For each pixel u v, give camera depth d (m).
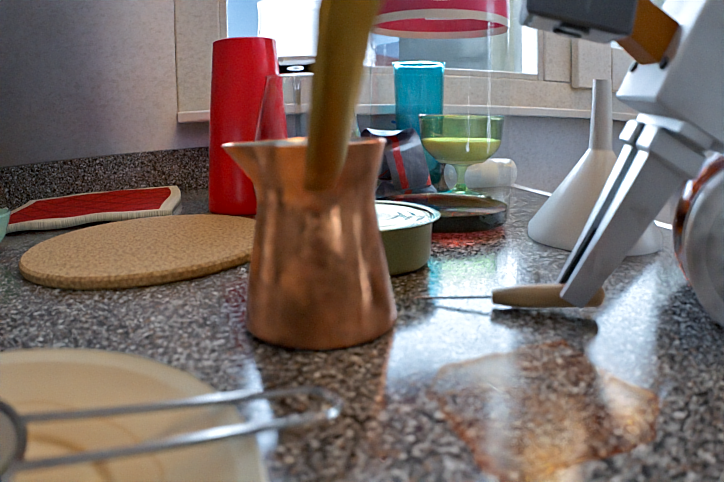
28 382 0.148
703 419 0.140
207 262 0.298
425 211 0.324
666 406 0.150
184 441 0.109
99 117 0.618
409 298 0.256
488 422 0.151
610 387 0.165
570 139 0.814
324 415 0.126
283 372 0.185
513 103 0.802
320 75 0.103
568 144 0.815
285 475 0.130
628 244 0.203
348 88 0.108
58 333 0.219
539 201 0.522
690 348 0.188
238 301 0.257
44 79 0.584
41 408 0.140
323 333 0.199
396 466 0.133
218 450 0.117
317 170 0.157
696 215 0.183
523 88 0.800
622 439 0.136
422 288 0.270
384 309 0.212
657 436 0.136
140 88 0.623
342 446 0.142
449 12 0.324
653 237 0.326
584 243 0.226
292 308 0.199
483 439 0.143
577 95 0.831
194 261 0.299
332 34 0.088
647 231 0.326
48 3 0.558
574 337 0.205
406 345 0.205
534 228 0.363
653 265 0.299
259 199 0.206
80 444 0.130
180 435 0.125
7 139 0.589
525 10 0.181
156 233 0.375
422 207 0.329
